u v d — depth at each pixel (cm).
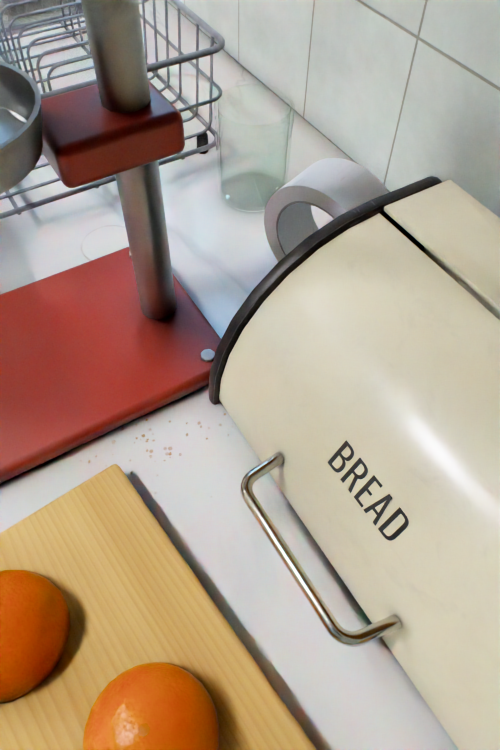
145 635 35.1
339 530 36.0
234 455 43.9
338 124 65.0
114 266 53.2
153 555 37.9
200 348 47.8
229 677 33.8
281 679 35.2
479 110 48.3
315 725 33.8
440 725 33.9
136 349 47.7
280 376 38.3
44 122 34.3
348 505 34.9
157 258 44.3
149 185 39.3
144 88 34.5
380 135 59.9
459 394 32.0
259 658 35.9
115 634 35.1
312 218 54.4
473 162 51.1
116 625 35.4
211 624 35.5
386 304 35.6
